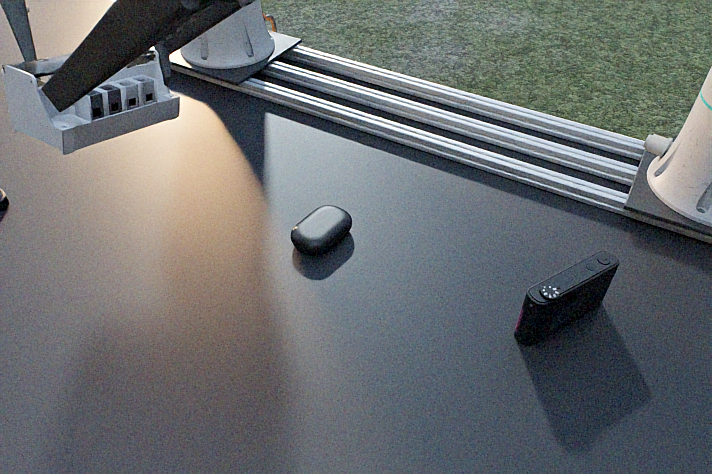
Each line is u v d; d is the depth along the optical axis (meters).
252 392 0.544
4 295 0.626
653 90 2.756
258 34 0.963
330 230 0.676
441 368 0.567
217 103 0.921
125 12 0.211
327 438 0.512
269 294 0.633
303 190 0.765
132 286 0.638
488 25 3.266
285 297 0.630
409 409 0.534
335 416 0.528
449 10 3.411
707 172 0.671
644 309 0.626
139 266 0.660
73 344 0.581
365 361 0.571
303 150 0.831
